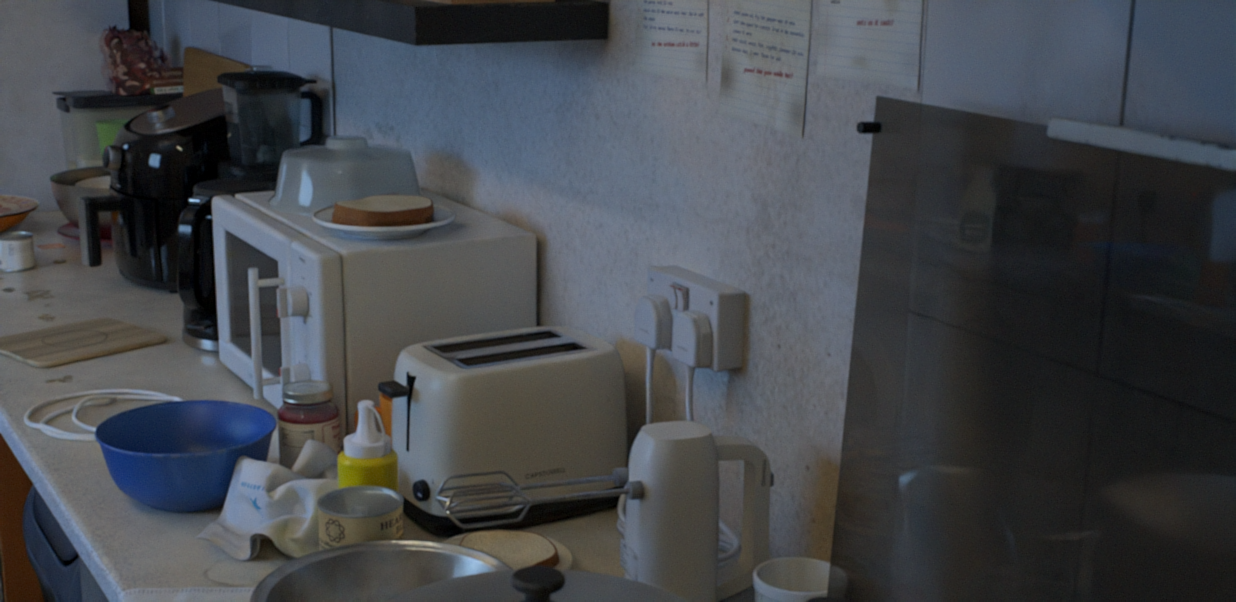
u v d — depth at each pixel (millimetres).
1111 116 1248
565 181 2036
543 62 2048
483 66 2200
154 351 2494
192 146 2776
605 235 1963
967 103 1385
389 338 2029
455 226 2134
